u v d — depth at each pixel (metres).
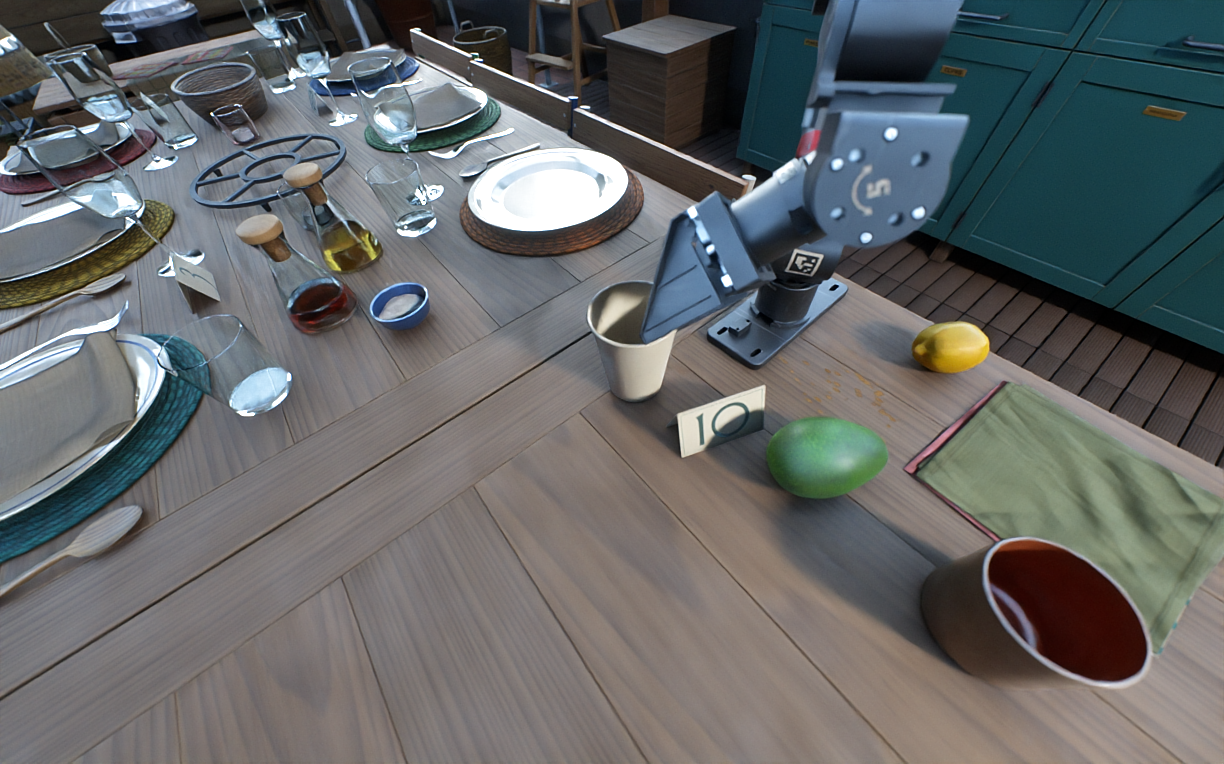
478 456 0.428
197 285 0.606
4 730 0.316
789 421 0.424
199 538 0.397
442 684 0.312
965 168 1.400
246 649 0.336
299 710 0.309
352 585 0.360
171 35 2.683
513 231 0.659
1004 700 0.282
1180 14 0.953
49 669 0.342
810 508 0.370
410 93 1.027
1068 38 1.089
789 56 1.642
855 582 0.332
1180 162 1.059
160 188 0.877
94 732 0.311
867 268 1.662
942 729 0.276
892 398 0.431
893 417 0.418
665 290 0.338
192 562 0.383
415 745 0.292
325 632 0.339
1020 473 0.370
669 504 0.382
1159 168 1.089
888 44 0.233
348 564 0.371
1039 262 1.372
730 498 0.381
